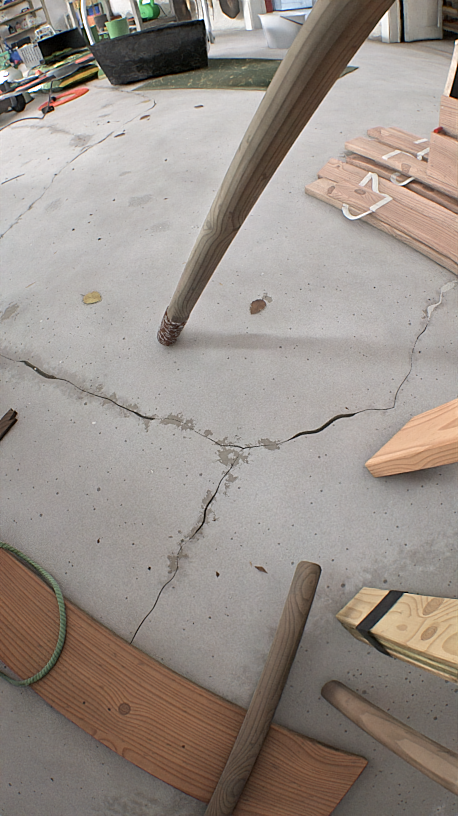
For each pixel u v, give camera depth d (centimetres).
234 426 56.1
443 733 32.0
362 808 28.7
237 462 53.4
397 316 61.8
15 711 39.0
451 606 24.3
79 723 36.4
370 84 126.9
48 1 400.7
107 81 179.6
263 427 55.4
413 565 43.4
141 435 57.4
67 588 47.6
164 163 99.3
